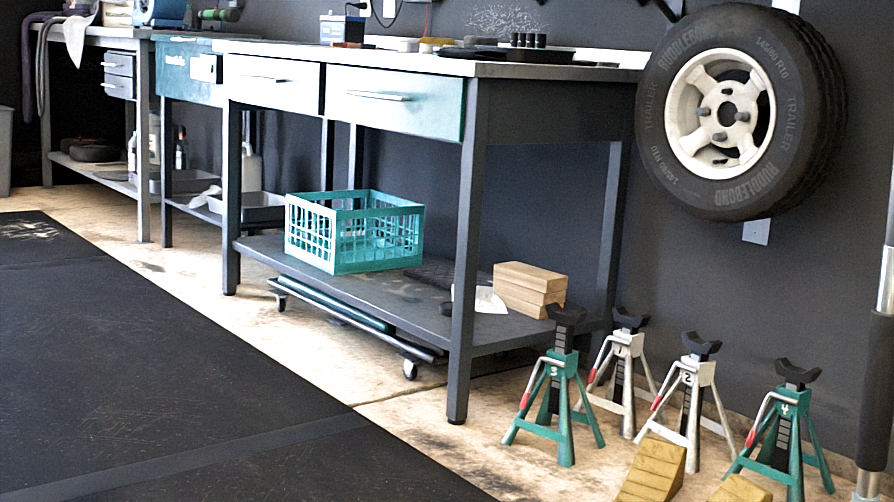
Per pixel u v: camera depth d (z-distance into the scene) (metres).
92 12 4.558
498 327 2.375
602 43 2.513
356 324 2.684
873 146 1.944
